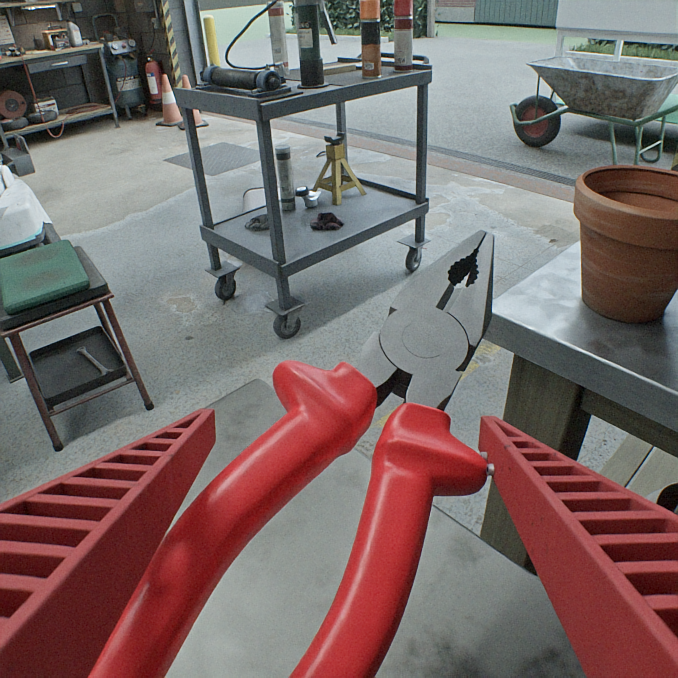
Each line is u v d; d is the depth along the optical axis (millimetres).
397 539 121
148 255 2540
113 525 83
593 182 423
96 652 75
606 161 3441
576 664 184
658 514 88
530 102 3584
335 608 114
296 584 218
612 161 3440
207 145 4172
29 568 73
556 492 104
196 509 123
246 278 2288
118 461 112
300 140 4112
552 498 95
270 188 1559
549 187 3032
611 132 3122
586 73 2993
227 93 1592
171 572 114
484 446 143
